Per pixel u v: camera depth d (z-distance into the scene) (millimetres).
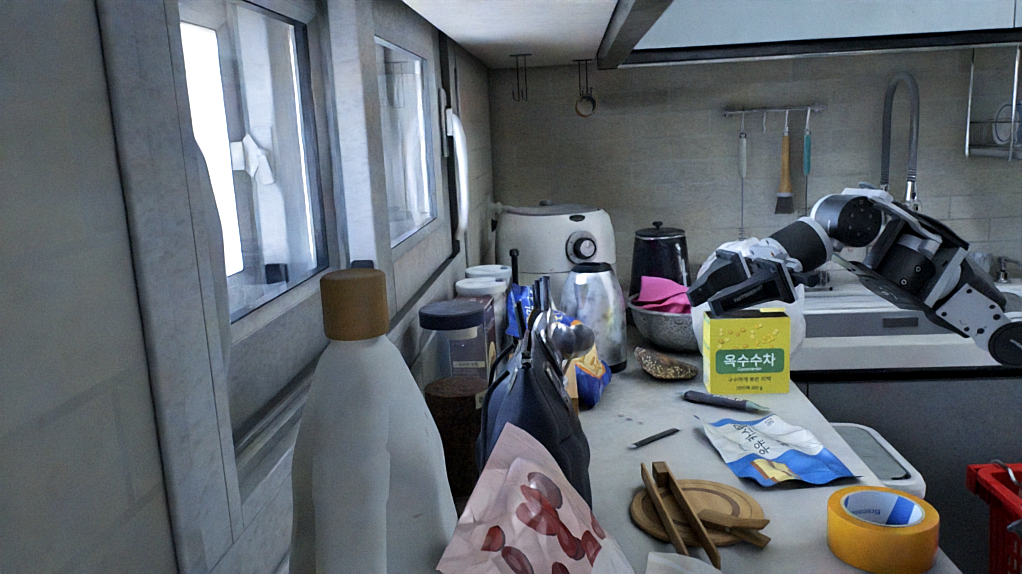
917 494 1202
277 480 556
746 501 954
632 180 2174
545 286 1170
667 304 1584
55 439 320
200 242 453
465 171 1428
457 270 1464
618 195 2185
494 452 554
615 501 990
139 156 379
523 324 1083
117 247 368
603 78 2127
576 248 1699
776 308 1320
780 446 1093
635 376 1476
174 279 422
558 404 765
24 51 310
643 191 2178
